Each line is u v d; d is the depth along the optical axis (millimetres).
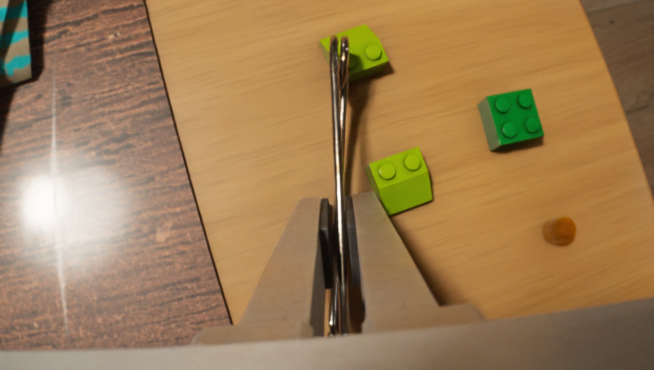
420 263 188
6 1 168
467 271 189
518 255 191
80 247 178
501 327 66
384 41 197
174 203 182
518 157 195
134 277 178
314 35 195
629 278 193
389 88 195
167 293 178
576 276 192
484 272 189
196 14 193
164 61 190
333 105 163
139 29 189
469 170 193
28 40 178
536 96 199
